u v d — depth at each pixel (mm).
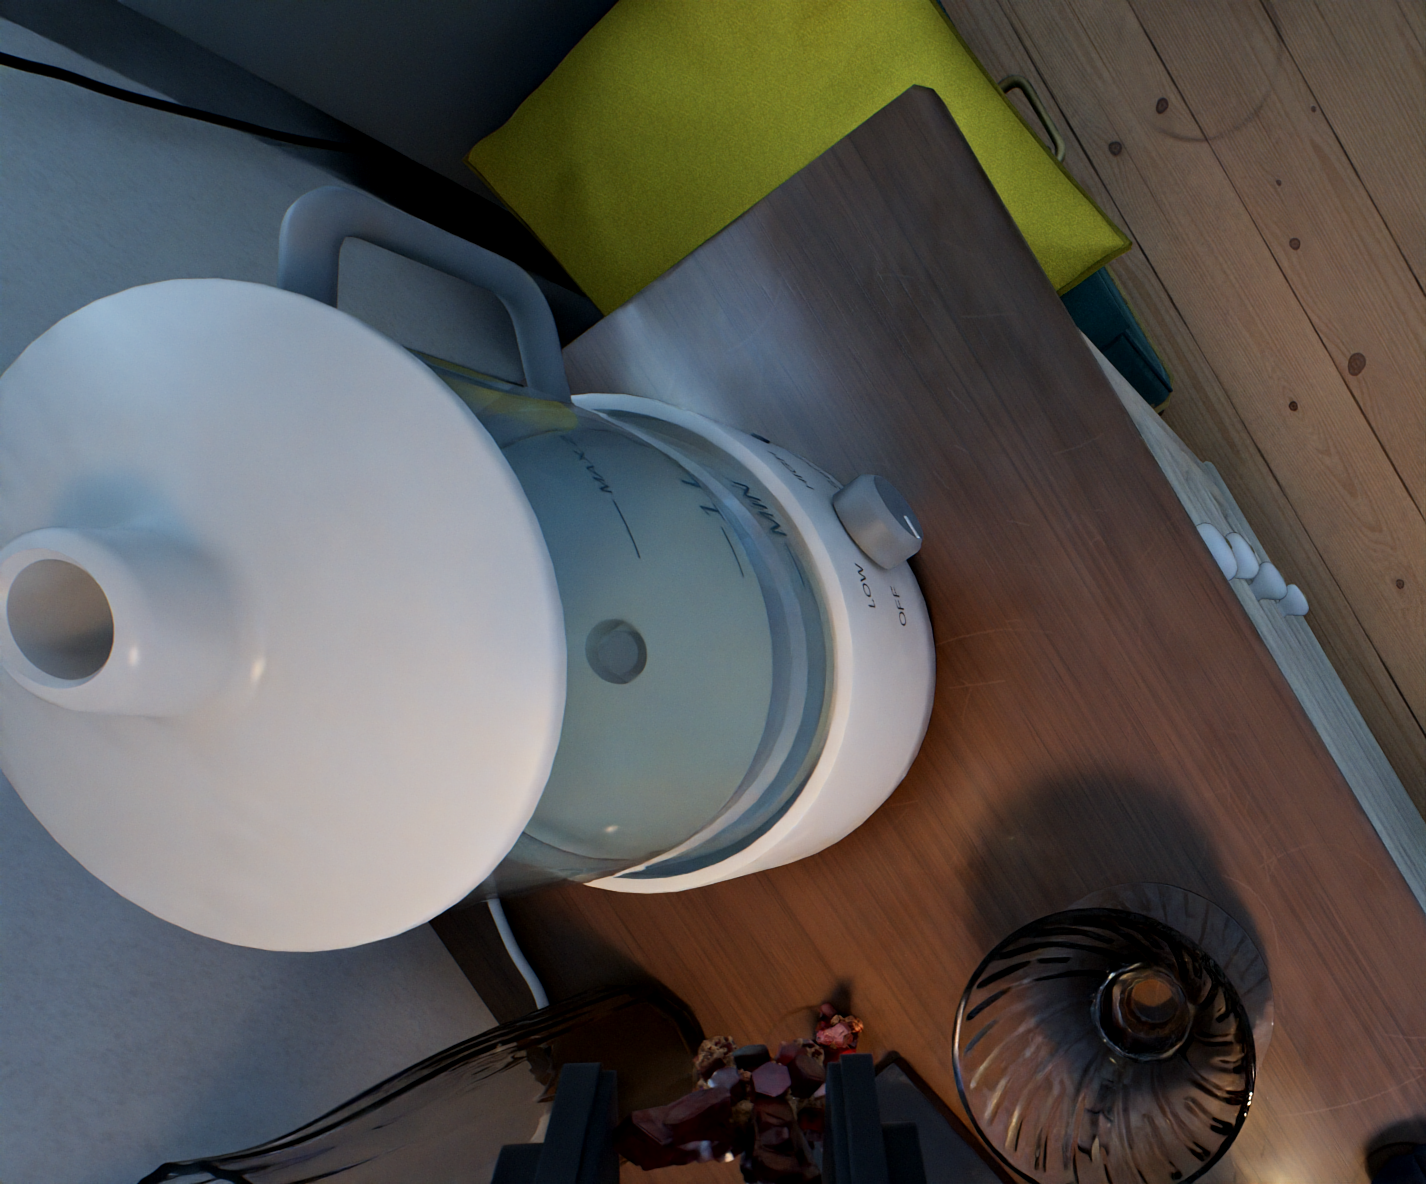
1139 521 511
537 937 565
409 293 871
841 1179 175
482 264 357
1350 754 994
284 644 281
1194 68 1252
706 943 558
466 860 303
